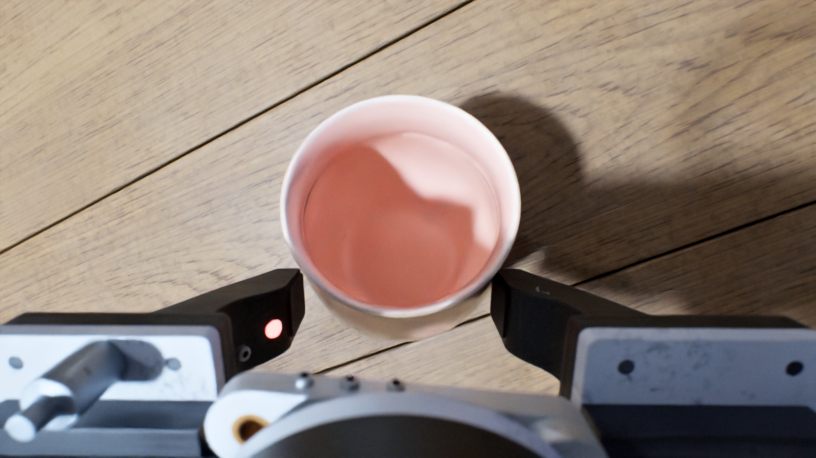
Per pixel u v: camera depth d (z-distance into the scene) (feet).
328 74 0.815
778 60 0.663
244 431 0.206
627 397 0.257
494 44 0.745
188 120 0.887
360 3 0.784
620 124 0.720
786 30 0.656
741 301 0.718
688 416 0.248
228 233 0.901
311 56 0.816
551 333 0.403
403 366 0.859
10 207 1.014
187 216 0.917
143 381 0.262
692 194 0.712
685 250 0.727
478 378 0.830
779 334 0.251
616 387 0.256
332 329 0.880
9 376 0.263
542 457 0.165
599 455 0.183
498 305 0.467
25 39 0.944
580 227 0.755
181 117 0.890
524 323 0.422
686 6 0.679
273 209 0.873
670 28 0.687
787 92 0.666
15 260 1.031
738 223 0.703
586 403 0.259
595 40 0.712
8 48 0.956
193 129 0.887
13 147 0.989
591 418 0.247
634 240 0.739
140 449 0.243
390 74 0.789
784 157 0.678
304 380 0.199
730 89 0.681
